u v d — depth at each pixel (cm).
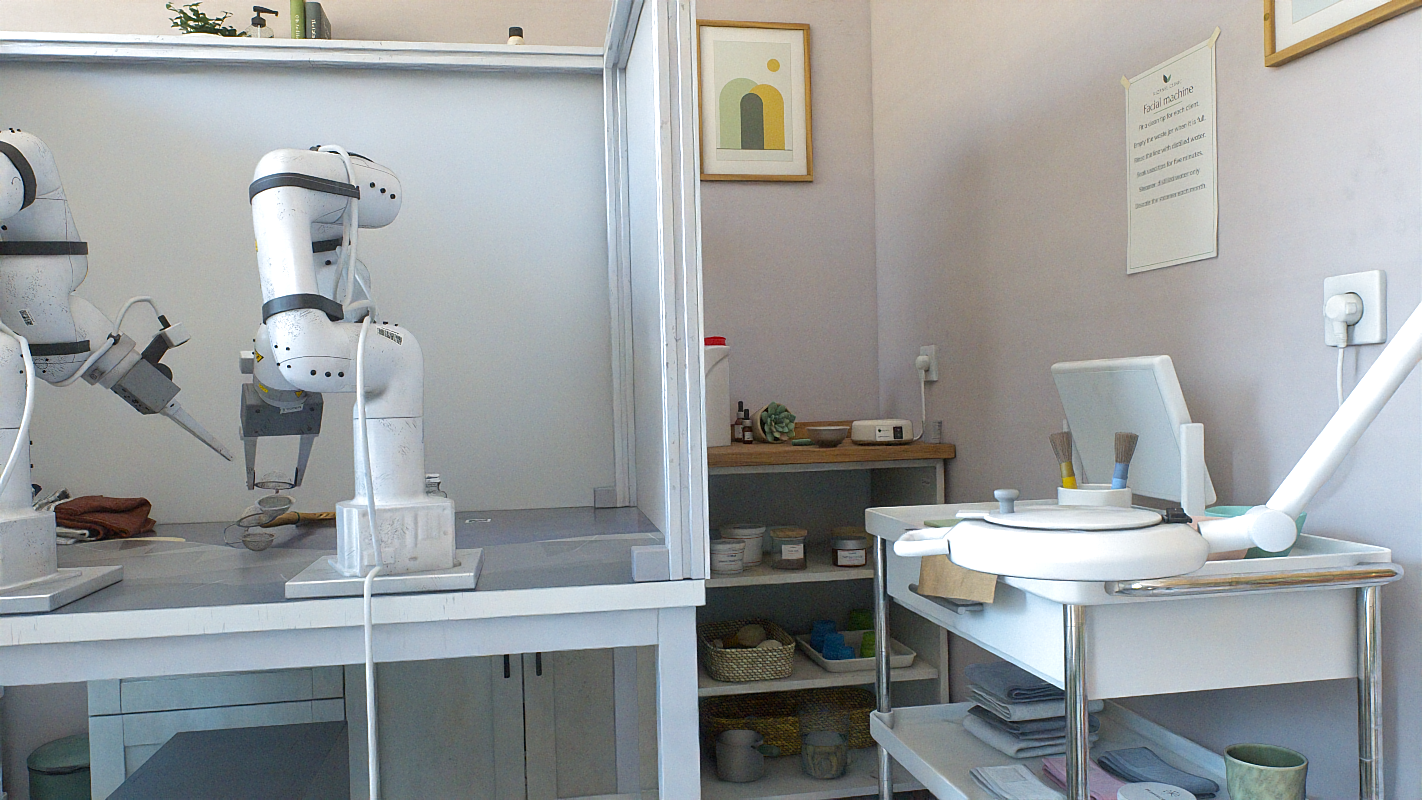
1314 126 125.6
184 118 189.8
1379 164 116.5
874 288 274.9
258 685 204.4
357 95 194.5
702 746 258.9
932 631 236.5
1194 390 149.0
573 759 216.6
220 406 191.5
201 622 110.9
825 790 228.3
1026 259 195.8
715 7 266.1
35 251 124.5
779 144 268.5
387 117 195.4
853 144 273.3
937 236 235.6
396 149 195.8
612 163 198.2
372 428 120.6
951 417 231.0
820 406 272.6
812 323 271.9
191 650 111.8
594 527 169.4
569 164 200.9
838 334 273.2
